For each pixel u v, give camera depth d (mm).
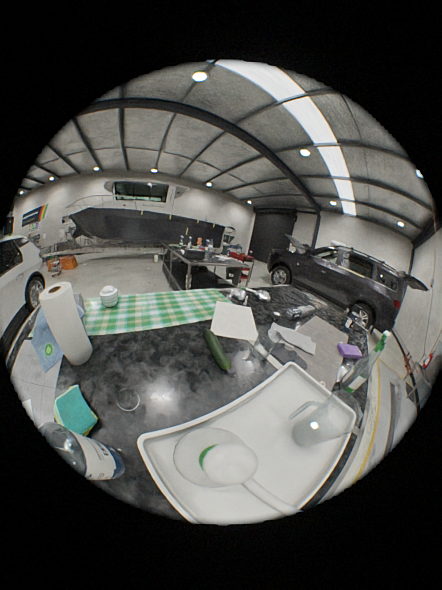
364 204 2531
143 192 4250
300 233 7278
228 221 9598
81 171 2055
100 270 2898
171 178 5958
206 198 7847
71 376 146
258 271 6444
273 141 2099
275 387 315
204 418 199
